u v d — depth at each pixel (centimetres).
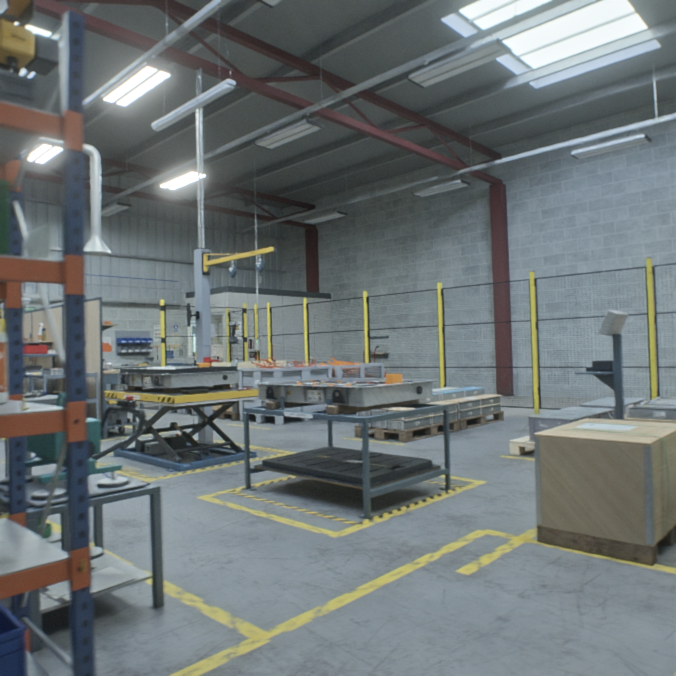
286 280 1787.3
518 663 195.5
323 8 744.8
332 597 254.3
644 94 1022.6
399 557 301.5
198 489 465.3
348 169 1409.1
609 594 247.1
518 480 466.0
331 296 1652.1
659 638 207.7
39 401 281.8
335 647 210.6
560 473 308.6
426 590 258.9
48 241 174.5
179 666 199.6
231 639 218.4
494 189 1266.6
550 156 1204.0
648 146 1070.7
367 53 864.1
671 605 233.7
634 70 930.4
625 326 1101.6
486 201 1309.1
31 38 302.9
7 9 306.1
